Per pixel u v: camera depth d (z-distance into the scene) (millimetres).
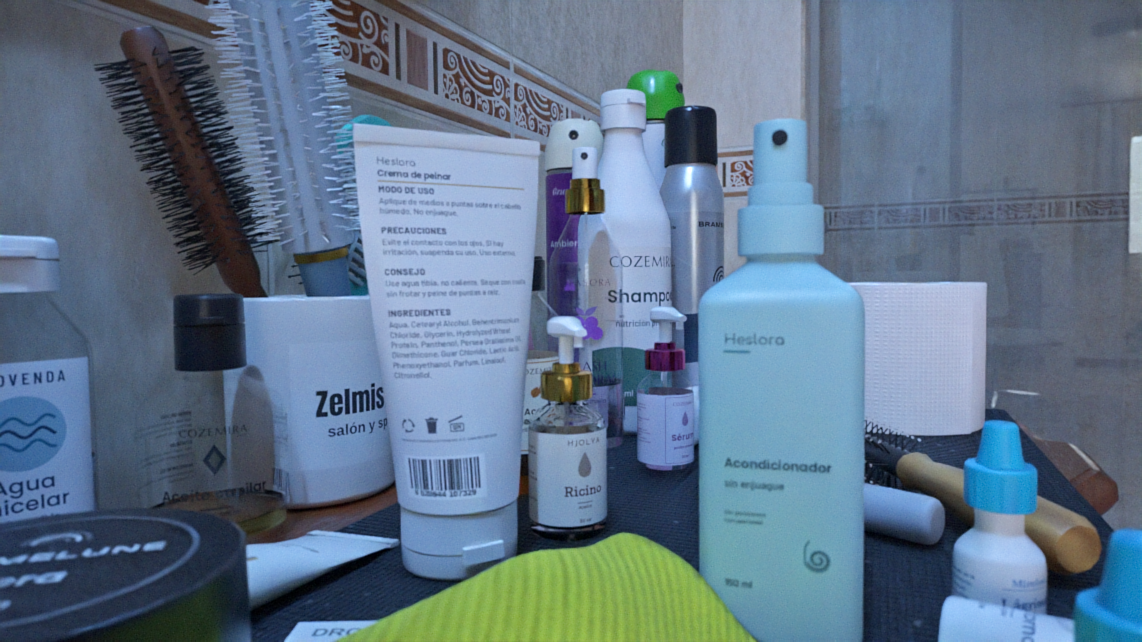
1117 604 119
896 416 491
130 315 358
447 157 272
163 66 335
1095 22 1911
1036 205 1983
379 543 293
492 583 180
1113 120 1905
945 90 2057
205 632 142
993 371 2043
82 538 167
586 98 866
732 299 208
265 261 433
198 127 349
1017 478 204
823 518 203
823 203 2202
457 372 262
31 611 130
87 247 339
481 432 263
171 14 377
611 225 492
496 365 271
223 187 360
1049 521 249
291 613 237
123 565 150
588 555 205
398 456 263
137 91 360
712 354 210
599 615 177
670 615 193
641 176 503
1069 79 1939
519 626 167
